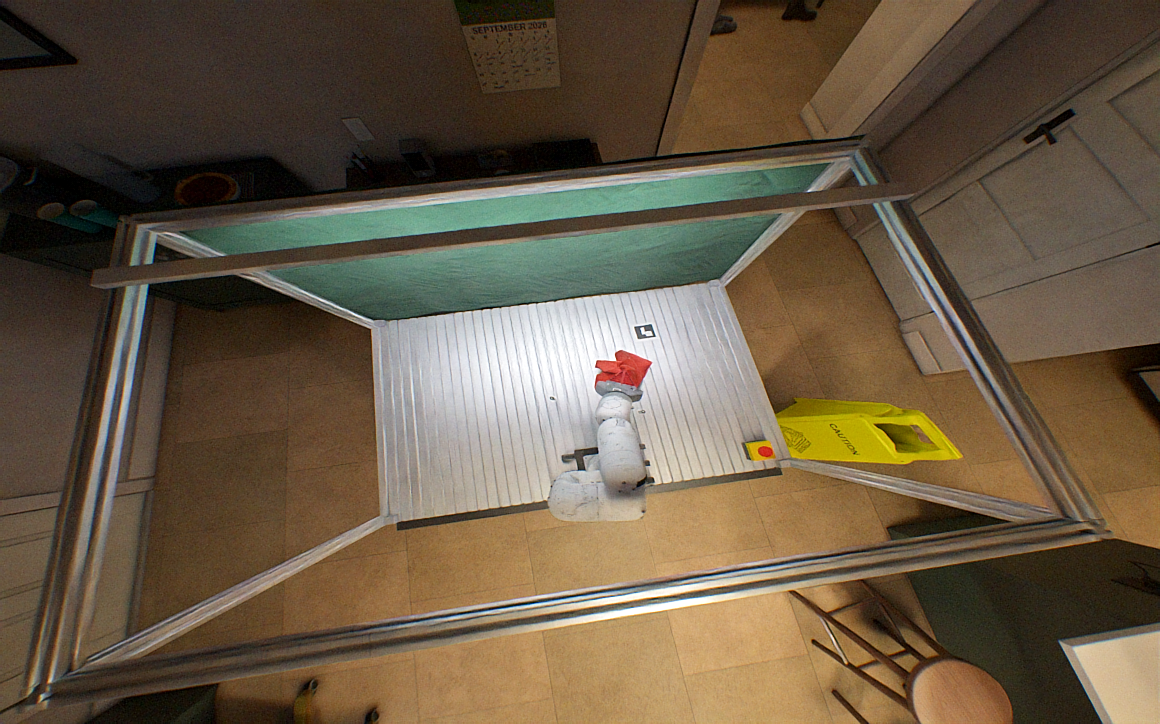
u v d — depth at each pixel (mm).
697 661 1671
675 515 1864
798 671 1660
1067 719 1232
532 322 1267
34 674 394
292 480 1911
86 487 453
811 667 1665
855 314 2222
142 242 584
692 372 1200
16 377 1532
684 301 1295
